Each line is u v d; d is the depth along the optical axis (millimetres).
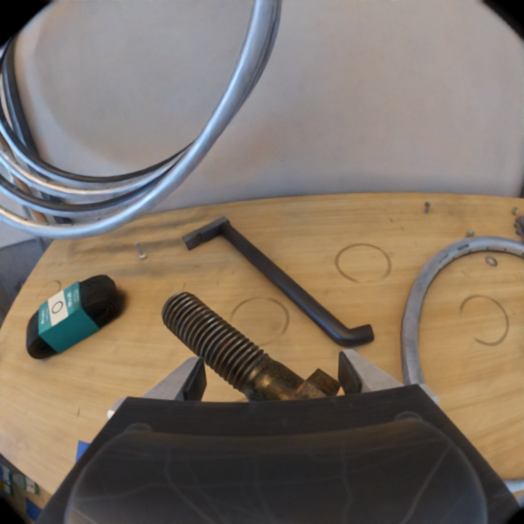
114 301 385
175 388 99
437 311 335
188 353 350
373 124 473
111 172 574
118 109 464
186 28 352
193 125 499
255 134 511
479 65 322
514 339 275
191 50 386
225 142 526
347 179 567
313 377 118
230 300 402
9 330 419
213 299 408
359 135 494
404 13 291
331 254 437
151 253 505
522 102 338
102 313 386
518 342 270
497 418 215
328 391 111
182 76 424
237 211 555
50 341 347
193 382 110
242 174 577
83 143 514
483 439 205
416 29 311
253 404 63
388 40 343
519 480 131
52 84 391
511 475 154
